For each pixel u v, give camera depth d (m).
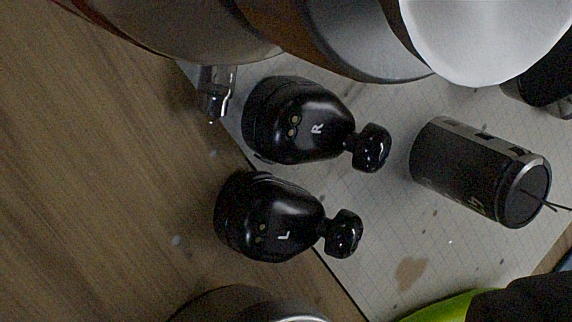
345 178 0.250
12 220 0.187
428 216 0.283
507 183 0.241
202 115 0.210
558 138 0.318
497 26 0.098
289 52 0.107
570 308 0.070
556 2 0.102
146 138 0.202
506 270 0.327
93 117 0.191
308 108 0.210
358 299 0.274
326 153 0.221
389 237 0.273
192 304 0.227
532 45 0.101
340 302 0.270
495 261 0.319
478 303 0.080
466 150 0.253
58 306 0.202
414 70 0.106
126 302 0.215
